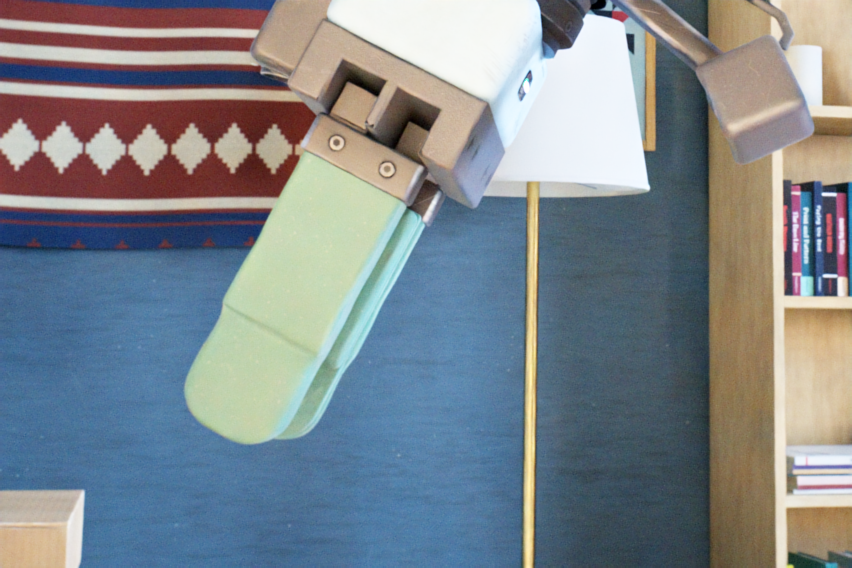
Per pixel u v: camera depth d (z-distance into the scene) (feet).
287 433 1.620
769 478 9.455
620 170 9.083
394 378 9.948
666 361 10.407
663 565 10.200
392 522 9.814
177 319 9.672
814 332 10.601
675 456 10.327
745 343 9.887
